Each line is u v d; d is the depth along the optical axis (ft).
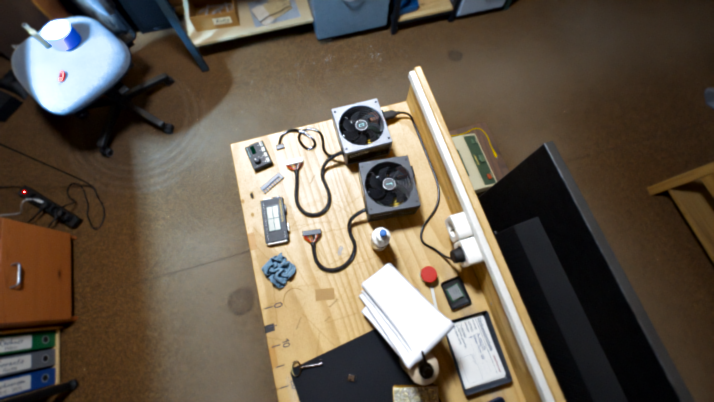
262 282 2.792
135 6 6.639
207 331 5.204
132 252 5.586
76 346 5.097
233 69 6.867
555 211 2.574
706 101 6.809
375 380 2.557
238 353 5.109
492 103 6.717
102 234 5.677
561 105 6.735
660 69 7.088
